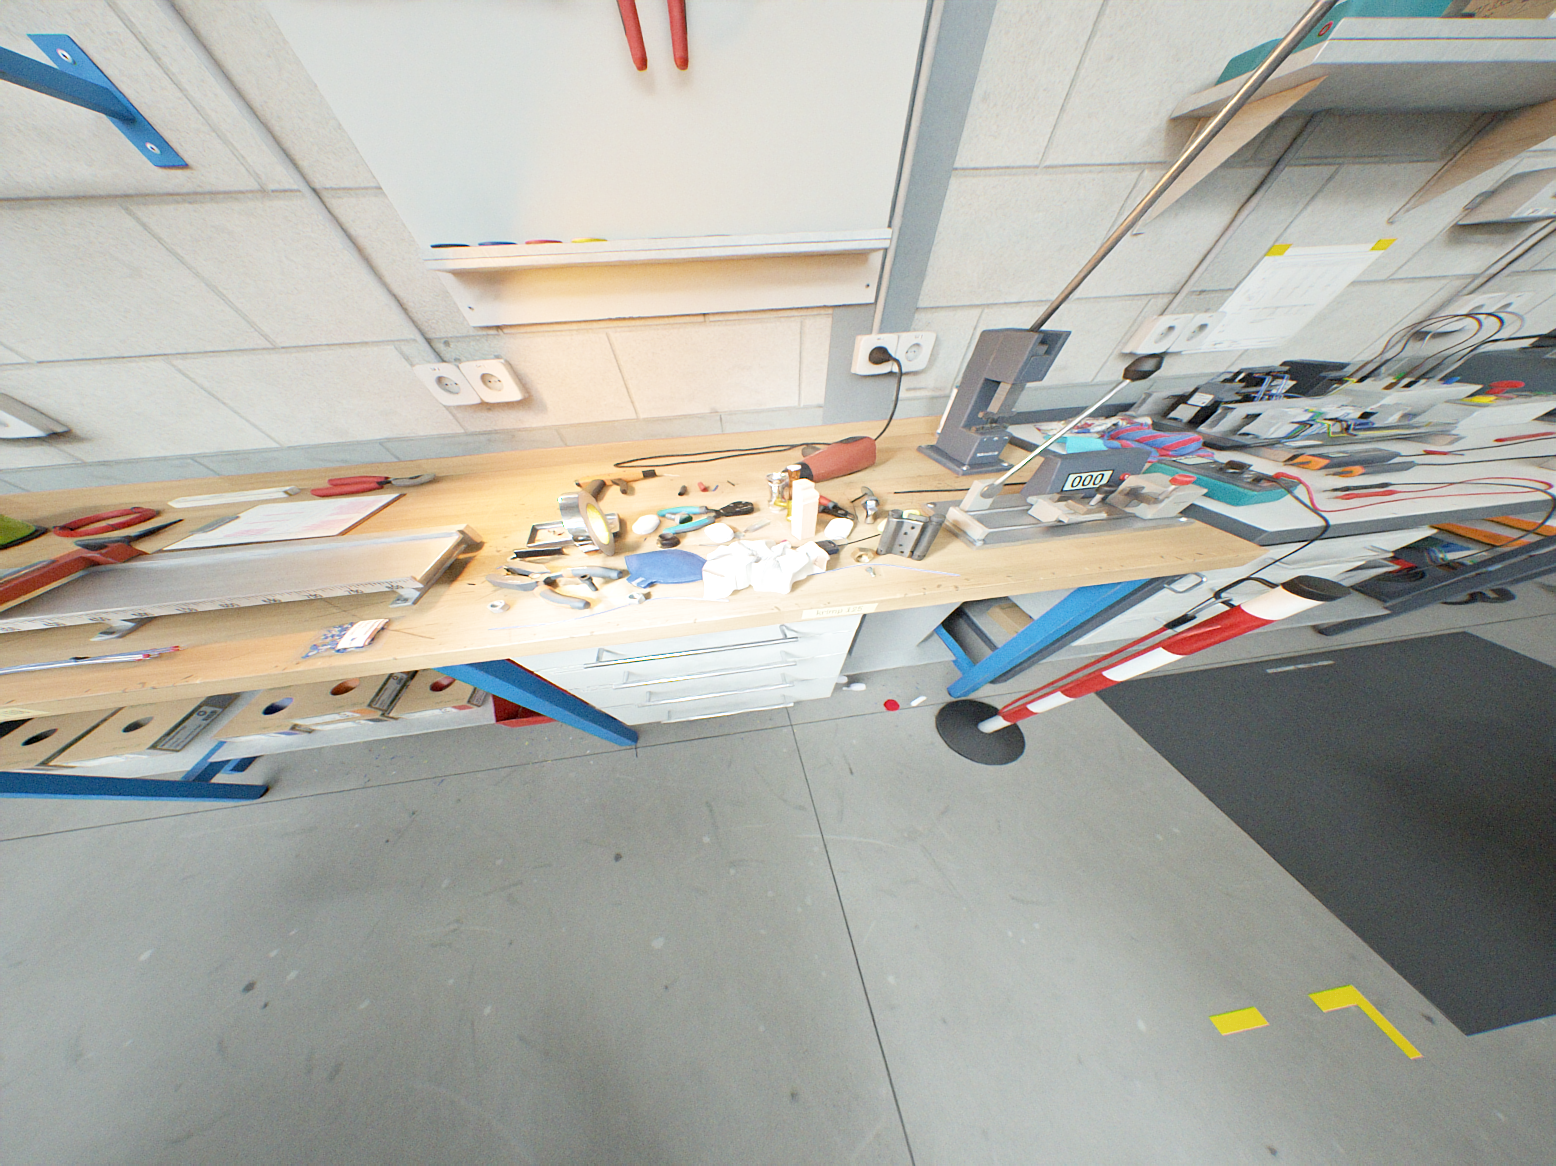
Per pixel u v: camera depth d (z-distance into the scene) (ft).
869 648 3.516
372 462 2.678
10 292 1.730
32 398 2.083
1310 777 3.111
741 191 1.751
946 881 2.683
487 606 1.424
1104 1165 1.791
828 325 2.333
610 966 2.415
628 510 2.128
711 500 2.185
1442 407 2.520
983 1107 1.934
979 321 2.439
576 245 1.693
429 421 2.492
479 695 3.420
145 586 1.509
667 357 2.361
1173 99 1.724
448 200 1.648
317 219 1.671
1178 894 2.567
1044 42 1.539
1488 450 2.239
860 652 3.588
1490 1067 1.959
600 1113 1.973
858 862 2.797
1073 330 2.576
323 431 2.451
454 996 2.340
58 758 3.412
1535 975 2.196
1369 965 2.265
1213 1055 2.029
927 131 1.692
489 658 1.372
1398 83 1.556
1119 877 2.655
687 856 2.879
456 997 2.336
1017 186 1.904
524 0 1.287
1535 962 2.236
